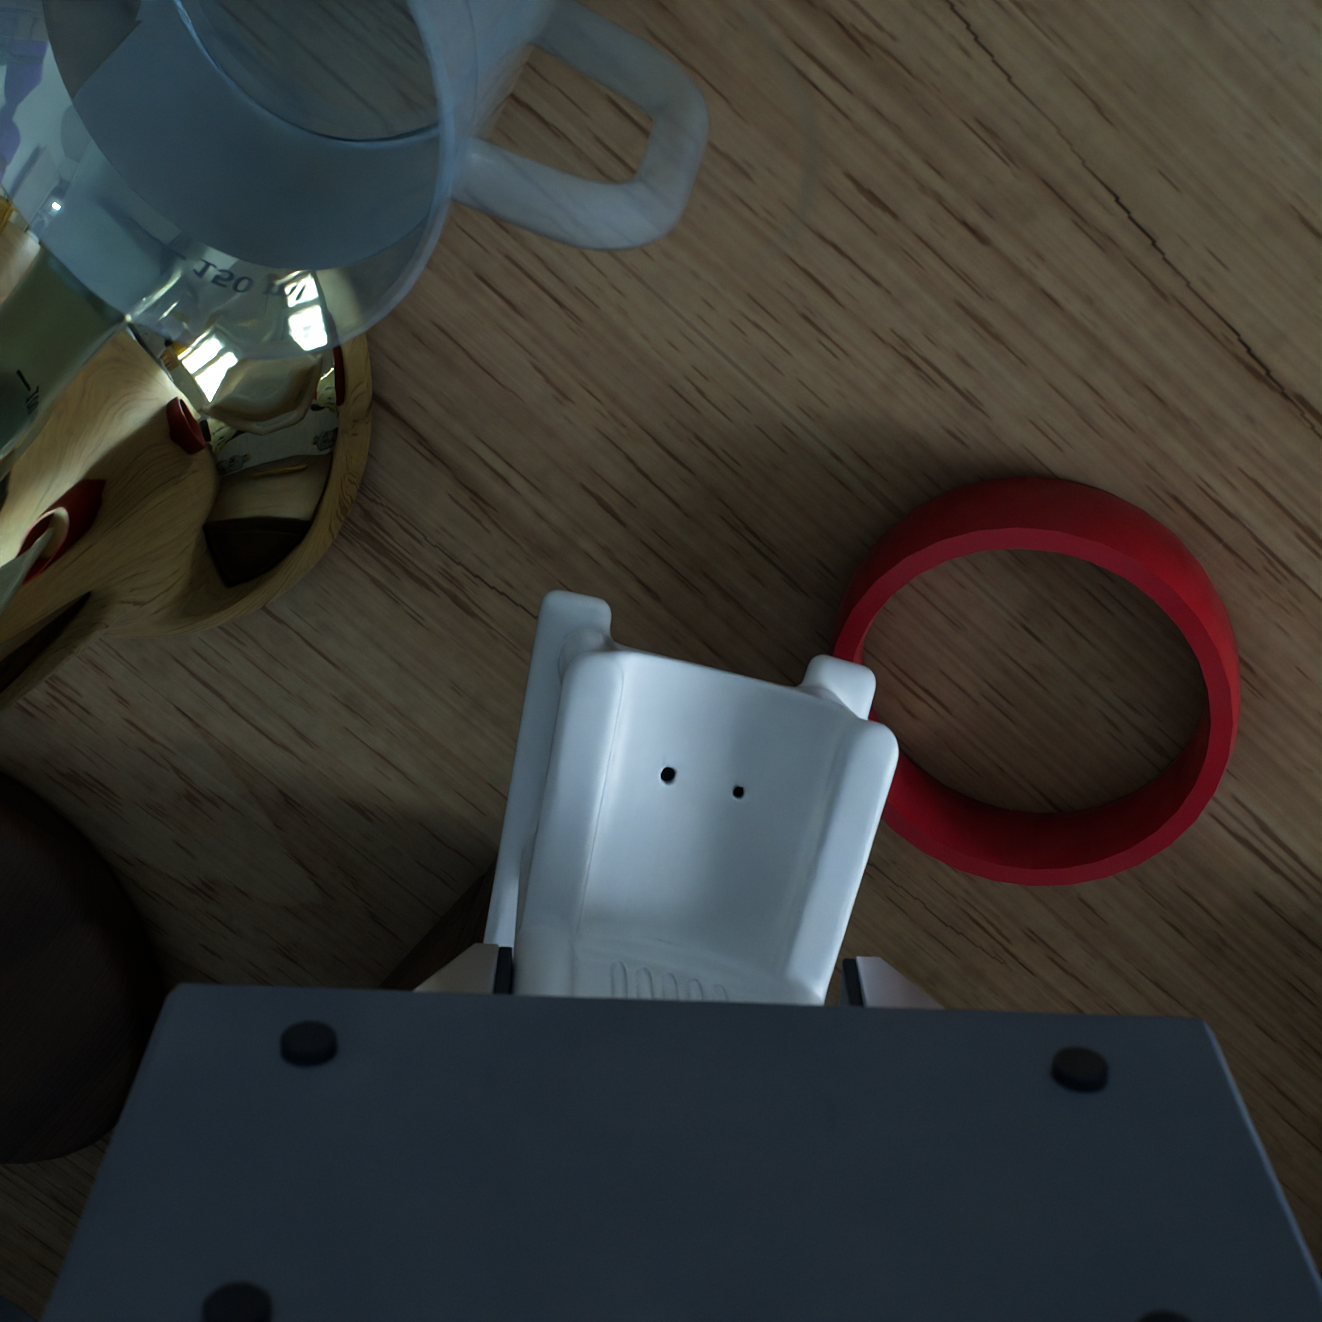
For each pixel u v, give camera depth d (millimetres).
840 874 312
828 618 383
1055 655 377
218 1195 202
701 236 348
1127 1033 235
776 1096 221
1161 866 397
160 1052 224
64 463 327
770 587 383
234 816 445
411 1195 203
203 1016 230
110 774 447
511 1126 214
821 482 368
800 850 316
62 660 345
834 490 368
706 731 317
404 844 438
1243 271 330
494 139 347
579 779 307
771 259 347
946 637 380
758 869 318
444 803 429
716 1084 223
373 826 438
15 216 335
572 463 378
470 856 436
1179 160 323
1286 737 375
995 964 419
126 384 338
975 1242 201
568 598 343
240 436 359
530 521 387
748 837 318
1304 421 341
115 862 461
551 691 344
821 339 353
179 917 466
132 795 449
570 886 309
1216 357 339
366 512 394
